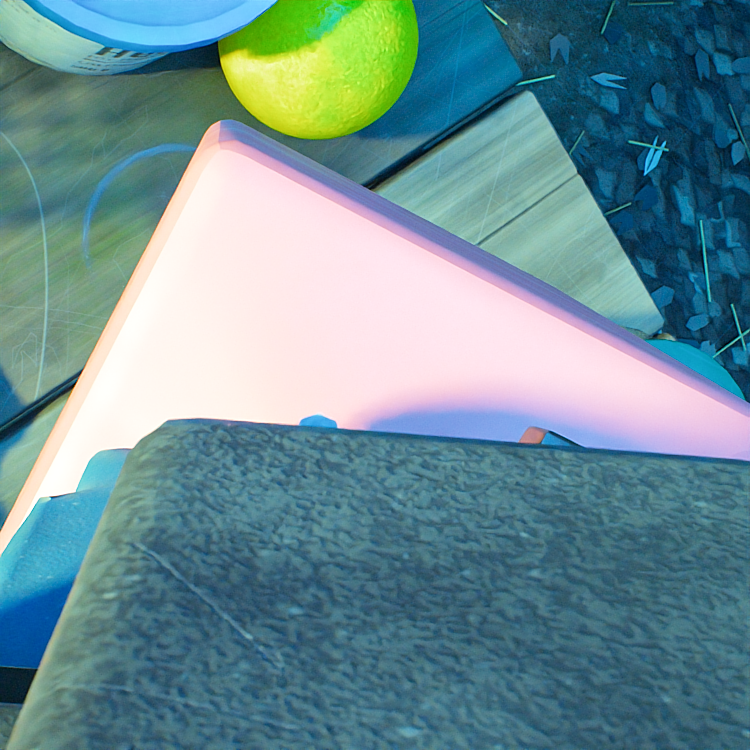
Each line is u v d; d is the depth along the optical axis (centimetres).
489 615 5.6
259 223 17.3
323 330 17.4
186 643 5.3
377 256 17.6
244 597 5.6
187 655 5.2
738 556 6.3
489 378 17.8
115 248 56.6
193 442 6.9
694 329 152.0
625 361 18.2
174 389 17.5
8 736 8.4
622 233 149.1
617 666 5.4
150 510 6.3
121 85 56.6
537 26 145.8
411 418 17.5
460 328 17.7
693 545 6.3
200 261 17.4
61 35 49.3
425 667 5.3
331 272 17.5
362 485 6.6
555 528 6.4
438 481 6.7
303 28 52.1
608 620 5.7
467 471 6.8
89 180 56.2
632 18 149.7
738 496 6.8
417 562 6.0
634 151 149.7
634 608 5.8
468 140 61.9
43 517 12.3
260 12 48.2
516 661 5.4
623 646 5.5
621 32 148.9
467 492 6.6
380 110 54.9
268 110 54.2
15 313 55.2
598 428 18.0
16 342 55.2
